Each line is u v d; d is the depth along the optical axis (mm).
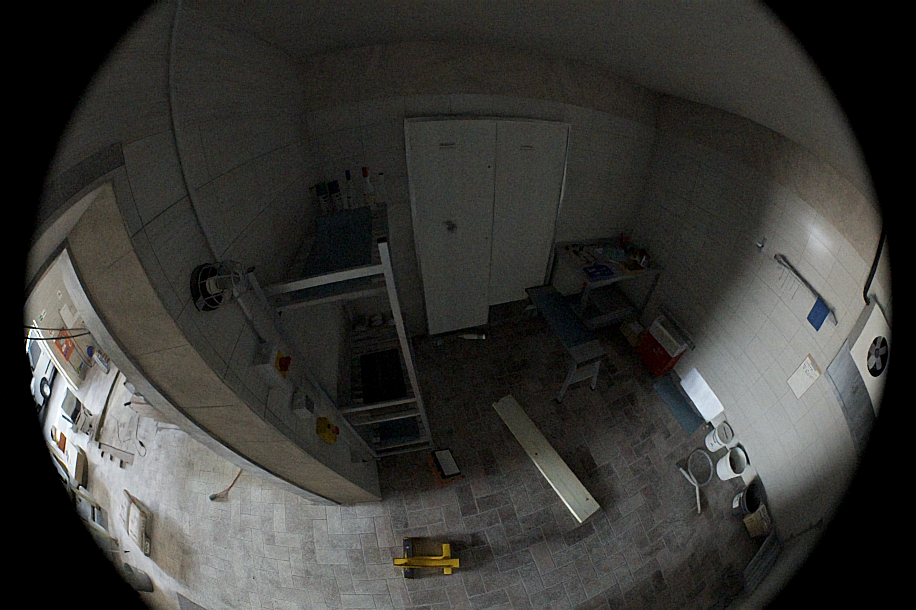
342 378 1534
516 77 1395
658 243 2262
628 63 1011
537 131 1639
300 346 1012
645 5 291
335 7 467
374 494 1419
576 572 1034
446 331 2744
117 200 150
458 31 958
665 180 1935
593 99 1564
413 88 1333
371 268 755
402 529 1367
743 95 505
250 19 302
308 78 1082
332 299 817
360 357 1604
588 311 2720
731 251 1414
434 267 2211
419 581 1068
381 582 1036
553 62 1330
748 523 702
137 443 1211
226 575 686
